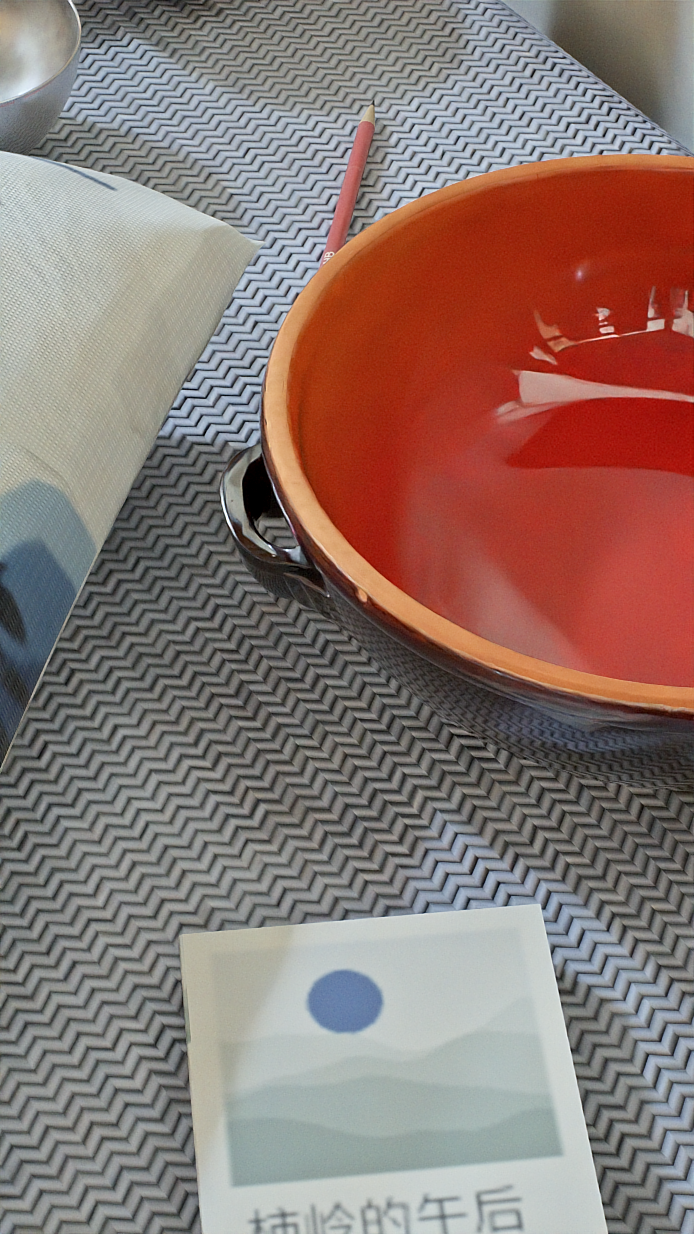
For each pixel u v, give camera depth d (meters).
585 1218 0.628
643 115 1.017
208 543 0.828
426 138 0.990
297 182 0.969
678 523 0.816
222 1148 0.641
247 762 0.760
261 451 0.763
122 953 0.710
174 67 1.023
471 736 0.769
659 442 0.844
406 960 0.683
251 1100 0.651
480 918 0.694
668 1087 0.681
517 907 0.697
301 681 0.785
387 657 0.712
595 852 0.738
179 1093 0.678
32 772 0.756
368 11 1.056
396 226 0.810
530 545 0.808
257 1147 0.641
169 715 0.773
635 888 0.729
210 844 0.738
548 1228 0.626
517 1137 0.644
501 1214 0.628
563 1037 0.666
